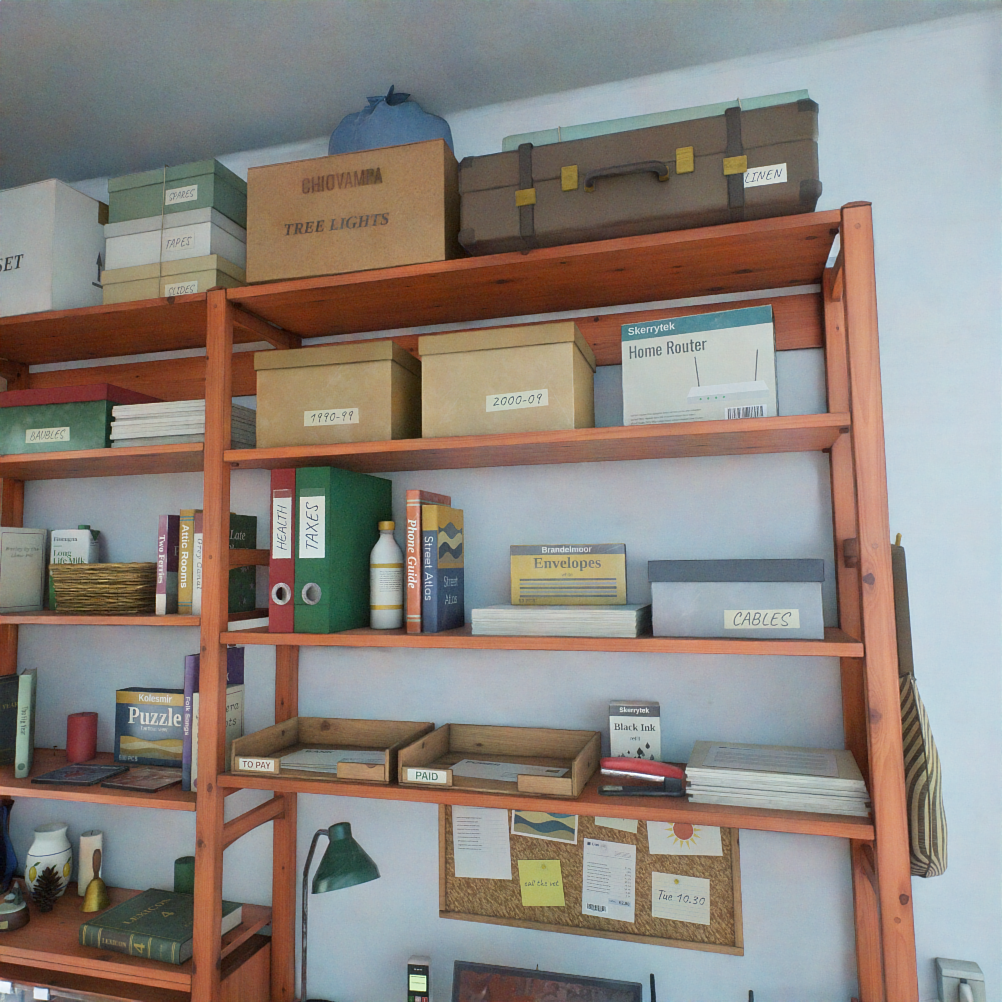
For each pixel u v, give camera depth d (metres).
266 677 1.828
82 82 1.670
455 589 1.548
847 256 1.238
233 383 1.904
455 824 1.659
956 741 1.415
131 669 1.938
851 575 1.443
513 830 1.622
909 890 1.142
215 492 1.540
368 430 1.492
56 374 2.064
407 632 1.457
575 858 1.583
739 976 1.486
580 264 1.411
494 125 1.776
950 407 1.461
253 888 1.793
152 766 1.772
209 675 1.510
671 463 1.600
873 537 1.194
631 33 1.535
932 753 1.176
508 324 1.727
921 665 1.440
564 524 1.654
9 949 1.593
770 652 1.224
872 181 1.533
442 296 1.571
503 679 1.664
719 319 1.392
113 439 1.682
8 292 1.740
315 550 1.475
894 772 1.160
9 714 1.825
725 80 1.633
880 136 1.536
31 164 2.007
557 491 1.664
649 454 1.525
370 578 1.551
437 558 1.459
